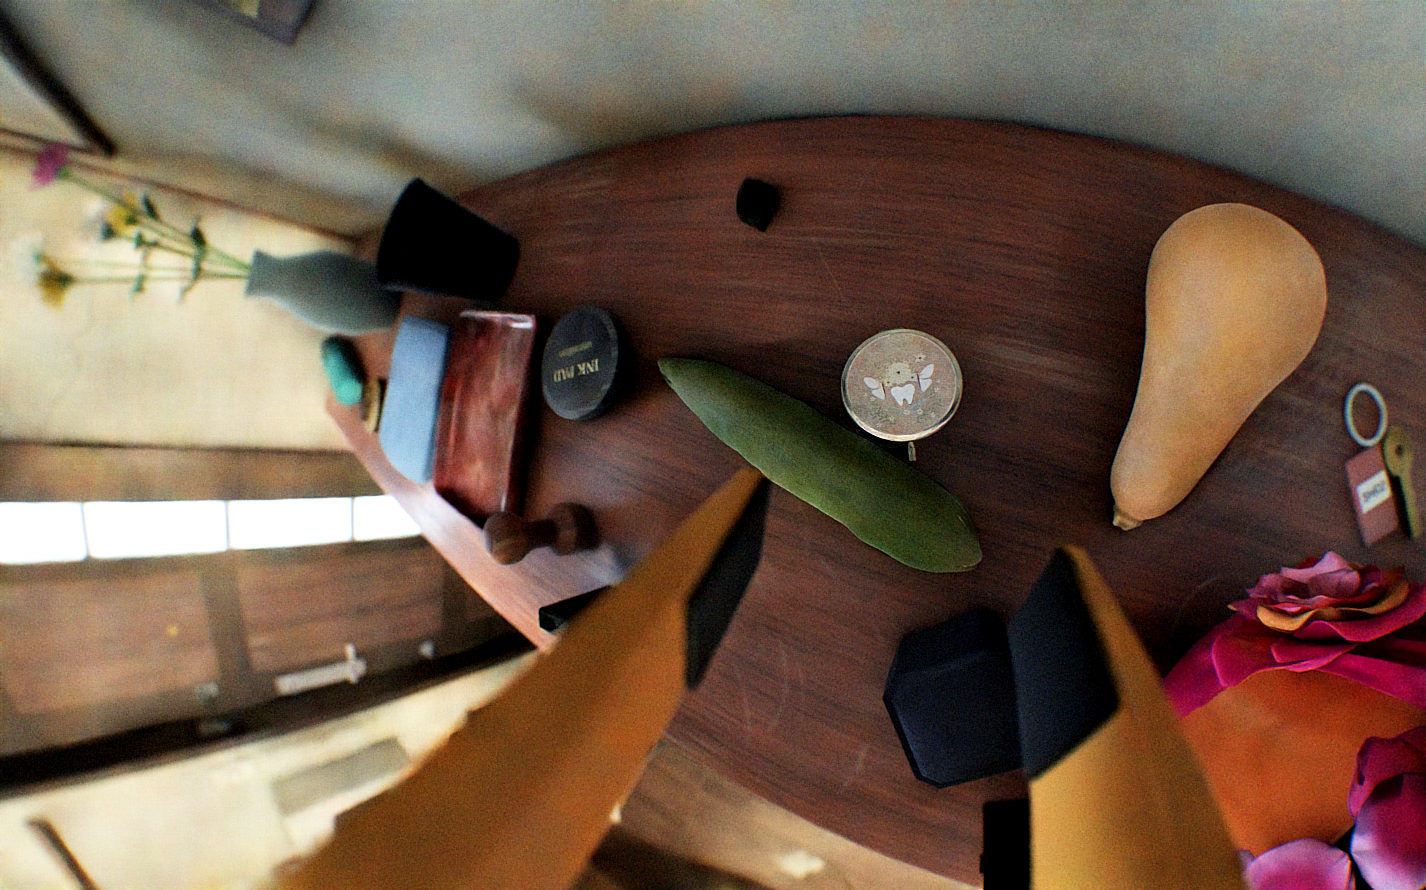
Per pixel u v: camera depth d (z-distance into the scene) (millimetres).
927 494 139
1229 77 64
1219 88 71
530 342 267
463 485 334
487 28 151
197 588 518
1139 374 126
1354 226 62
